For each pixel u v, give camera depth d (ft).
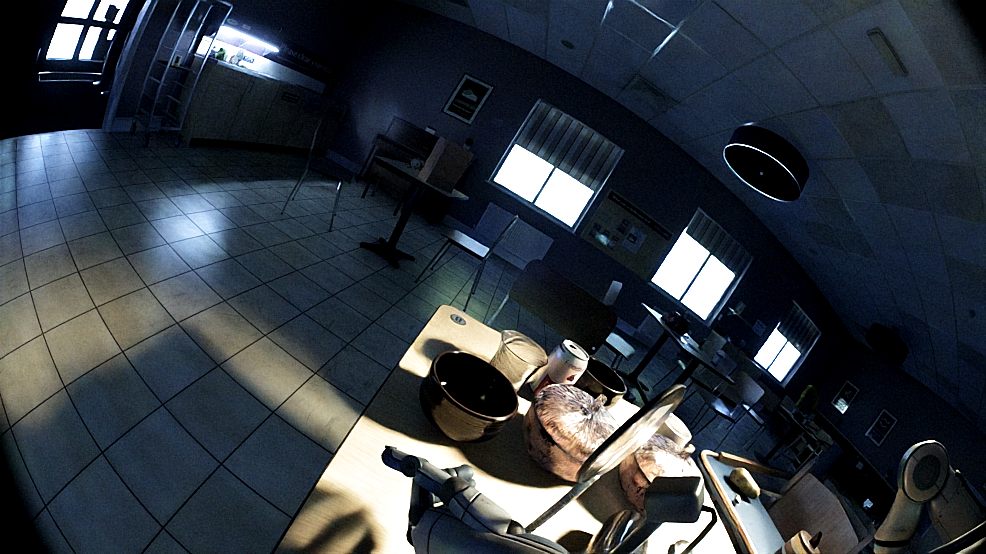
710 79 7.407
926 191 3.065
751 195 12.927
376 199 13.280
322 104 12.286
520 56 13.382
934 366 6.413
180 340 2.669
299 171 10.807
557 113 14.275
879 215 5.591
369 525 0.726
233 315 3.658
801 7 2.755
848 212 7.119
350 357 4.628
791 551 1.135
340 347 4.673
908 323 7.397
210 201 5.367
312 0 8.599
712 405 7.987
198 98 6.001
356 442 0.965
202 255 4.033
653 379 12.372
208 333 3.098
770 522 1.632
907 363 9.448
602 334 4.084
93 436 1.000
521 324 9.882
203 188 5.542
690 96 9.173
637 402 9.320
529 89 13.892
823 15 2.487
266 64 8.985
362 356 4.818
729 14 4.429
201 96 5.986
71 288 1.465
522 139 14.755
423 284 8.507
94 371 1.373
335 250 7.265
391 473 0.938
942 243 3.298
